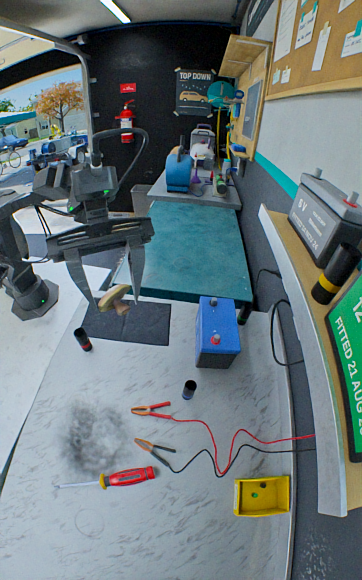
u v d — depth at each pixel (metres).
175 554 0.230
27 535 0.219
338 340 0.160
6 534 0.207
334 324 0.170
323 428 0.125
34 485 0.297
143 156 2.314
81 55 1.222
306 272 0.247
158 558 0.223
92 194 0.194
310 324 0.180
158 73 1.516
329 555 0.127
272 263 0.664
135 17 0.949
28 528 0.230
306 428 0.326
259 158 0.837
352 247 0.168
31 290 0.660
